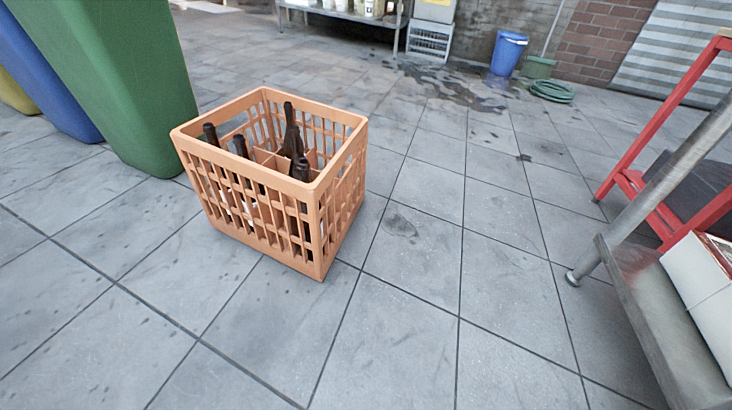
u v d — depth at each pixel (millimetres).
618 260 554
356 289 622
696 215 622
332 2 2549
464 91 1816
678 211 707
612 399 506
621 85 2180
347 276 645
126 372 459
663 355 413
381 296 615
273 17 3170
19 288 545
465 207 888
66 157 867
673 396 384
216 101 1296
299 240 554
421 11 2222
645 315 462
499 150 1221
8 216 673
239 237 667
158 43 695
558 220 888
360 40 2706
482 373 516
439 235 780
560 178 1092
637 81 2134
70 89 704
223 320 540
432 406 468
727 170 718
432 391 485
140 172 850
